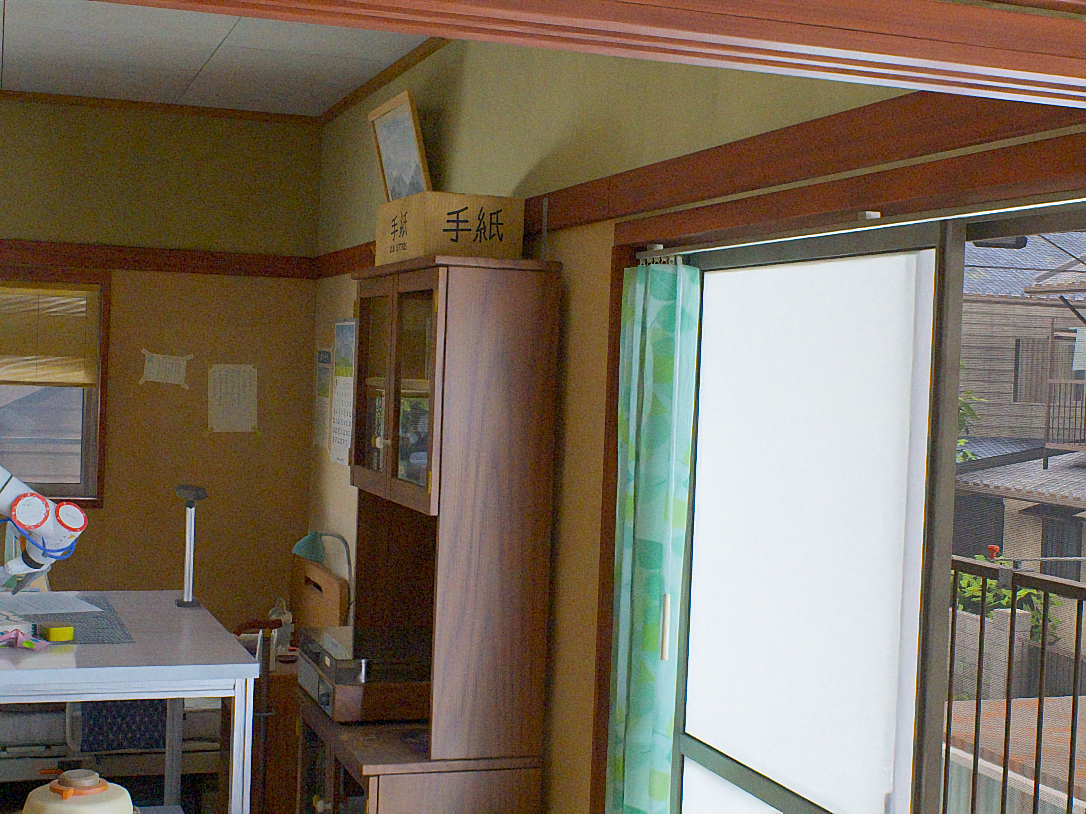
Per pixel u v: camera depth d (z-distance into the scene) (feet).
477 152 13.363
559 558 11.168
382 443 11.826
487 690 10.935
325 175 19.512
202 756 16.522
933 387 7.385
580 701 10.695
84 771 9.120
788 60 4.030
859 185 7.381
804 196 7.882
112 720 16.011
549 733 11.259
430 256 10.765
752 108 8.512
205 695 11.525
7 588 16.466
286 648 16.011
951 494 7.321
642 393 9.757
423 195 11.381
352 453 13.094
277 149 19.614
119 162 19.005
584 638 10.659
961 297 7.303
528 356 10.949
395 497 11.688
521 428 10.950
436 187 14.574
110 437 19.082
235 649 12.138
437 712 10.824
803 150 7.808
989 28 4.007
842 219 7.993
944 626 7.334
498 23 3.751
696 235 9.258
